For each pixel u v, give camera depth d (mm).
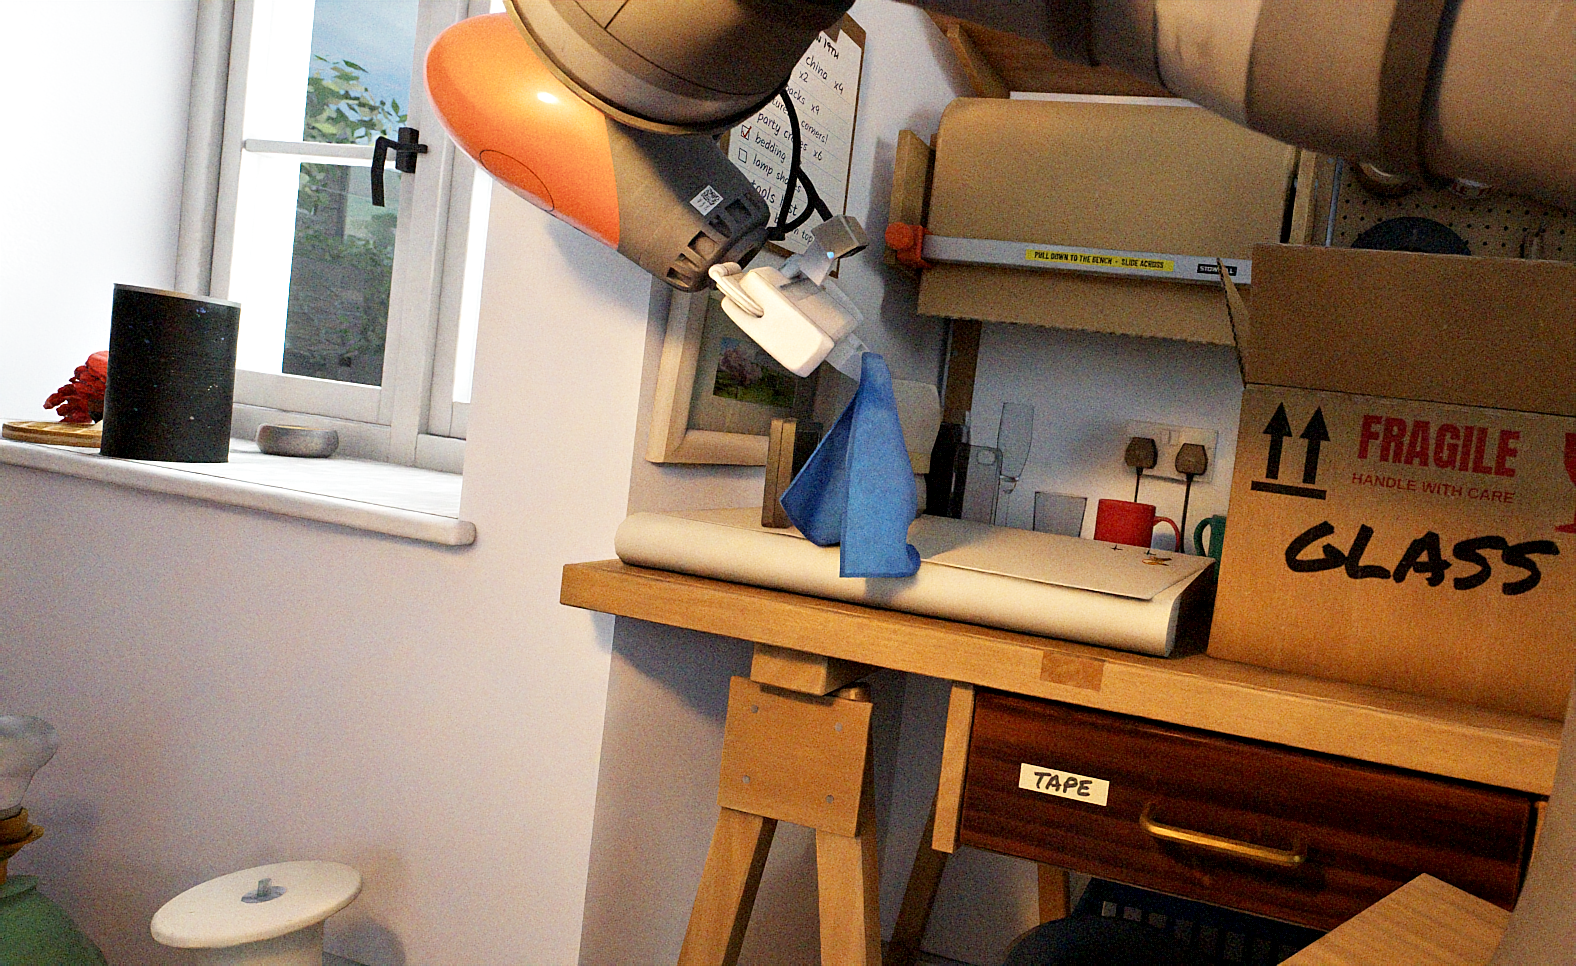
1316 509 657
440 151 1206
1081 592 655
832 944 724
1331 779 583
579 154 534
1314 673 657
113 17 1214
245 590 897
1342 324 619
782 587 703
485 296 828
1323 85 237
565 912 818
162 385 945
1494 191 1183
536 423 817
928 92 1243
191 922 636
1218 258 679
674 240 572
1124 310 1093
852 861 719
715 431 882
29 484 962
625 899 866
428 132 1210
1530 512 619
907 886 1338
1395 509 643
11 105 1133
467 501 835
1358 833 580
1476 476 628
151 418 943
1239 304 789
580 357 806
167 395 948
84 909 953
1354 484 650
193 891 672
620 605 700
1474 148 223
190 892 670
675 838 928
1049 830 626
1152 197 1084
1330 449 654
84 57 1192
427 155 1210
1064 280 1110
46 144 1168
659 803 895
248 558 895
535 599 820
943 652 641
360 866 869
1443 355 612
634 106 436
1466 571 631
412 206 1217
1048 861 627
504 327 823
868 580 678
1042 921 1290
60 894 960
